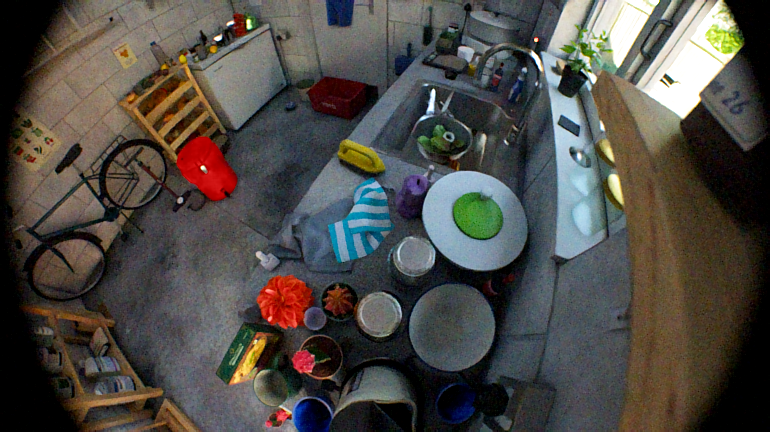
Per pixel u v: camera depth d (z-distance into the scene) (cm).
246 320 44.7
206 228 157.6
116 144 129.3
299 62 223.9
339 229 61.3
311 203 65.9
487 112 97.8
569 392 18.2
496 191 54.0
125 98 120.6
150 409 80.0
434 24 145.3
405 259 39.6
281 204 170.5
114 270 129.5
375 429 22.1
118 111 121.4
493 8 118.3
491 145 88.8
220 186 162.1
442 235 48.0
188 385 96.1
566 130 50.5
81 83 83.6
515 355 34.6
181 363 102.9
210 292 131.9
